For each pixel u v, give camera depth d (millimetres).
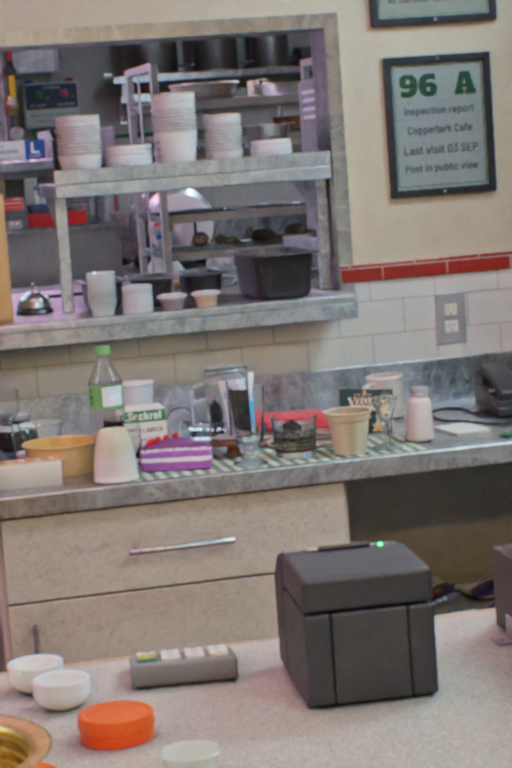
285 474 3545
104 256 6956
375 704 2037
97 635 3510
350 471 3574
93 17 3996
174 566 3529
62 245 4085
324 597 2015
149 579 3521
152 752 1930
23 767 1564
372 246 4192
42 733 1651
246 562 3560
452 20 4160
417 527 4247
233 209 6562
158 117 4117
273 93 6372
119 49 10291
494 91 4216
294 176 4138
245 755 1899
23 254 6888
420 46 4166
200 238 6585
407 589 2028
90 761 1915
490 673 2122
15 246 6878
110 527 3493
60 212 4076
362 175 4168
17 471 3502
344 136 4147
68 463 3593
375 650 2031
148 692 2142
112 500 3476
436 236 4223
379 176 4177
